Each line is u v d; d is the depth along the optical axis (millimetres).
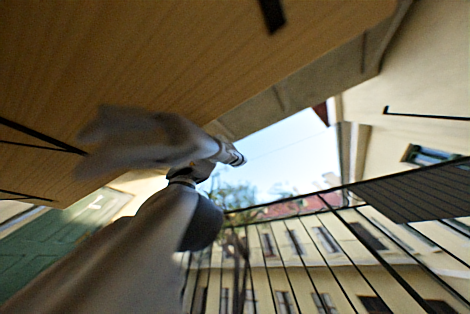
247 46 134
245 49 135
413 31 1357
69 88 160
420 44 1373
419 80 1559
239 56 140
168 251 98
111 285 70
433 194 528
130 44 130
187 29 123
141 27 121
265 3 110
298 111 2313
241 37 128
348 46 1627
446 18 1151
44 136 213
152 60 141
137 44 130
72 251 184
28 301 133
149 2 110
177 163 173
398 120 2068
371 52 1608
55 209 1805
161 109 185
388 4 114
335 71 1839
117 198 2512
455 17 1113
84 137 99
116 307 65
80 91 164
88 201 2148
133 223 120
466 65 1218
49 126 202
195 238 134
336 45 135
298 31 126
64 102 174
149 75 152
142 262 84
